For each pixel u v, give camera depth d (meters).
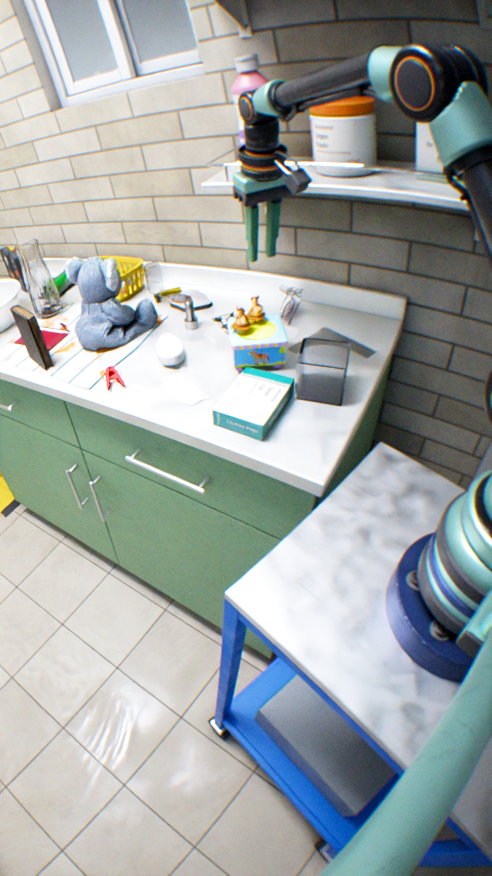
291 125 0.608
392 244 0.616
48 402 1.054
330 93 0.305
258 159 0.473
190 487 0.784
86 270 0.882
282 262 0.825
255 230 0.575
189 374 0.811
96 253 1.222
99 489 1.176
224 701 0.815
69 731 1.236
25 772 1.195
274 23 0.487
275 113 0.398
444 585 0.322
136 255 1.121
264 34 0.514
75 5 0.734
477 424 0.672
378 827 0.102
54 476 1.351
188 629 1.310
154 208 0.971
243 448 0.648
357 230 0.653
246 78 0.530
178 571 1.149
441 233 0.530
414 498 0.489
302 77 0.327
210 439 0.686
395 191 0.442
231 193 0.801
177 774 1.041
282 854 0.800
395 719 0.347
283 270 0.836
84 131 0.938
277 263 0.836
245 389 0.681
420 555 0.385
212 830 0.909
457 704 0.141
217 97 0.666
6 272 1.610
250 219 0.562
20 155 1.137
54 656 1.423
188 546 1.016
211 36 0.578
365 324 0.717
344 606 0.451
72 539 1.723
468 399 0.662
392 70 0.207
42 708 1.317
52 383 0.958
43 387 0.975
